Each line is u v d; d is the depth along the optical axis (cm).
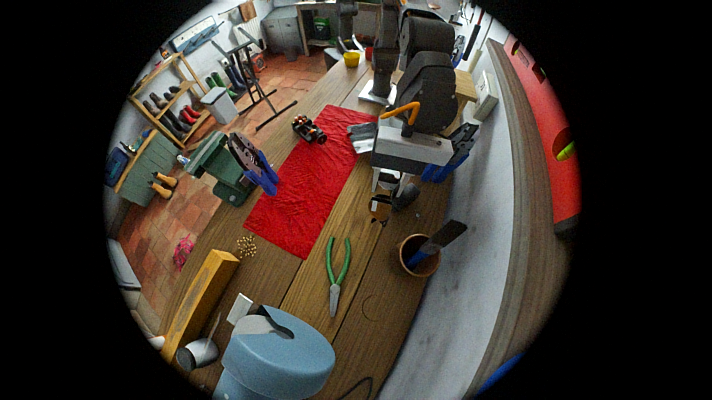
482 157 35.7
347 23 145.6
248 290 38.0
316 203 46.0
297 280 38.7
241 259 41.5
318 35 222.1
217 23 154.3
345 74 69.7
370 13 187.5
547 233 8.5
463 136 30.0
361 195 46.4
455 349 18.9
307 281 38.6
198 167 38.3
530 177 10.3
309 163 51.1
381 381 28.9
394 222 43.0
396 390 24.9
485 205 28.6
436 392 16.2
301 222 44.1
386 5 30.3
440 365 19.6
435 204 44.3
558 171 9.1
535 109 12.9
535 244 8.4
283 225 44.0
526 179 10.4
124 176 113.9
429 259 32.5
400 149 19.5
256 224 44.4
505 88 16.0
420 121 18.1
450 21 92.8
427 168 42.5
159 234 136.7
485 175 32.1
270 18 195.0
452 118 17.3
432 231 41.6
